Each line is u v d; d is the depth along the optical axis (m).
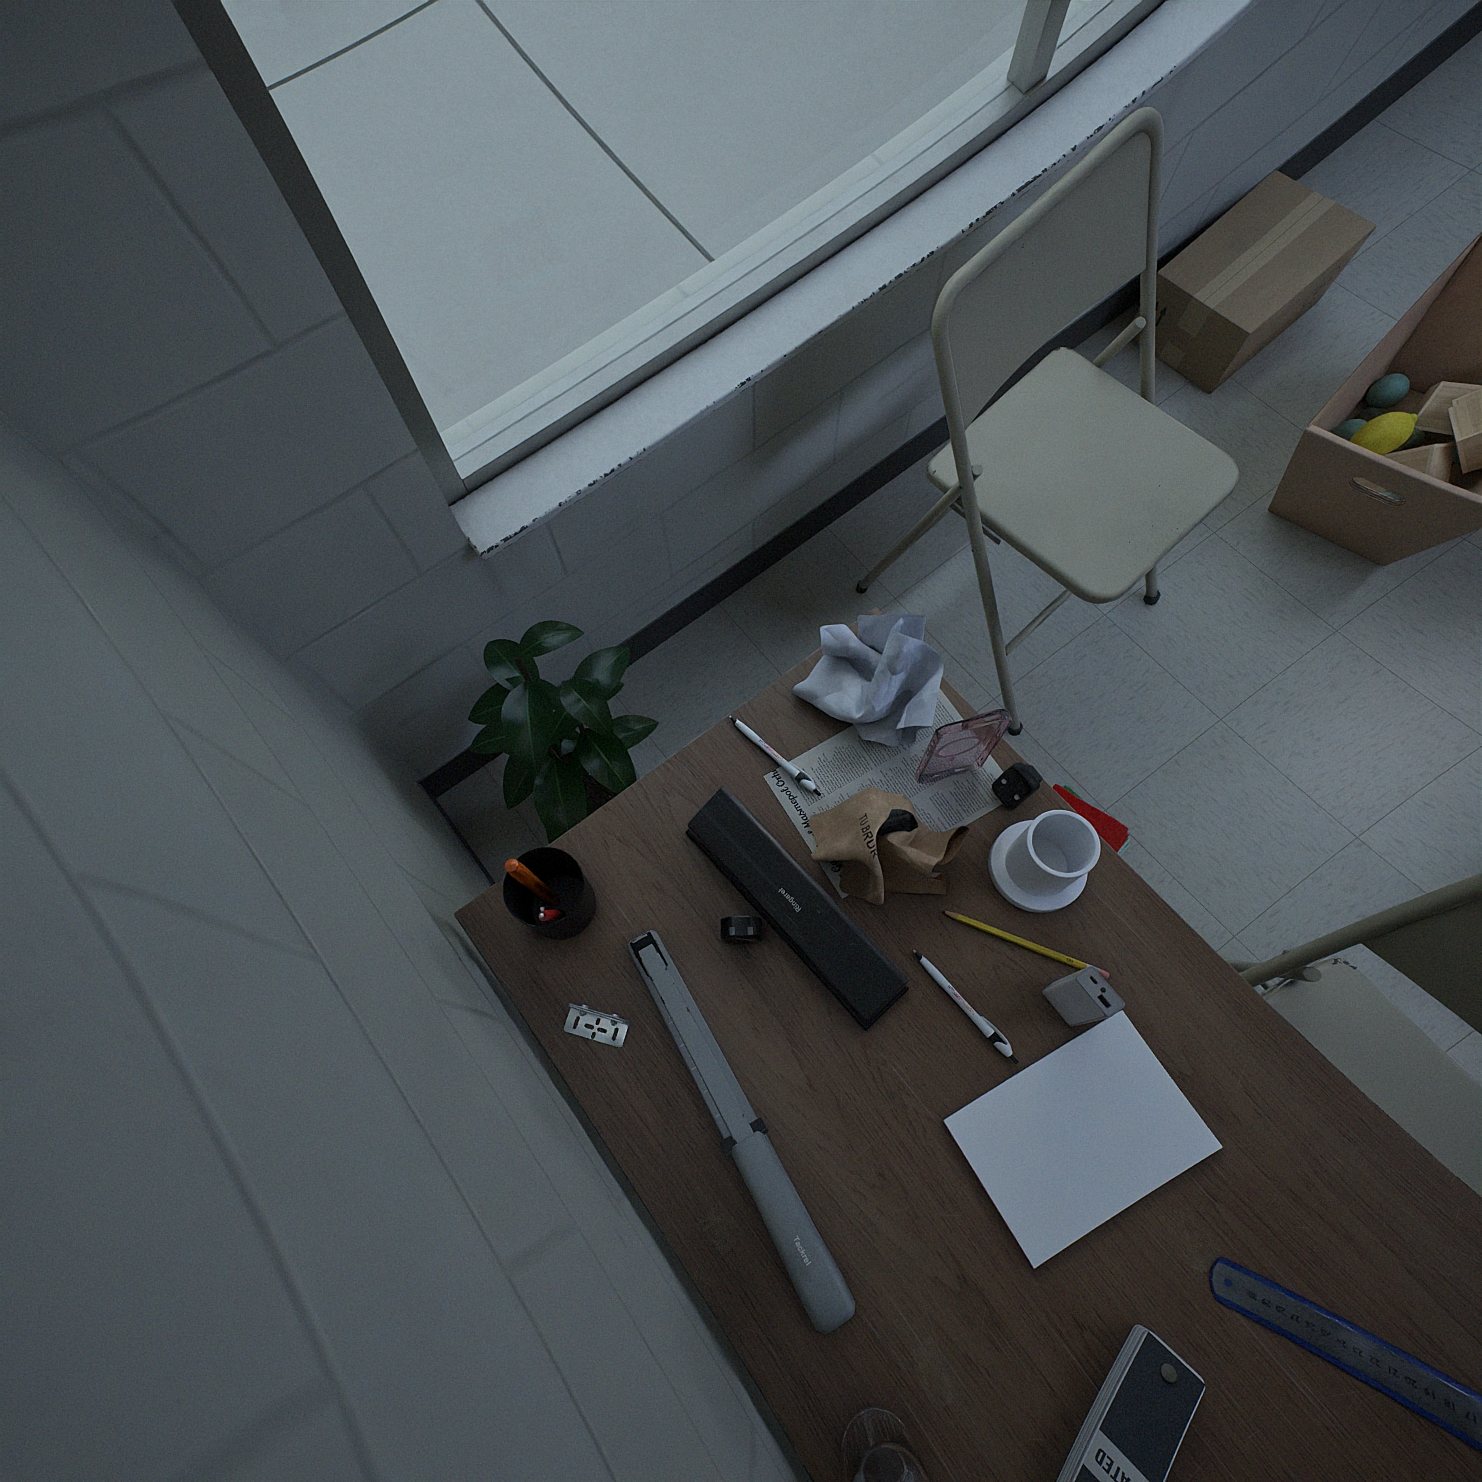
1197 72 1.724
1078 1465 0.839
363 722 1.546
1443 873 1.783
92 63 0.775
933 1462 0.860
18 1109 0.268
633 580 1.736
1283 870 1.791
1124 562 1.519
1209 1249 0.908
